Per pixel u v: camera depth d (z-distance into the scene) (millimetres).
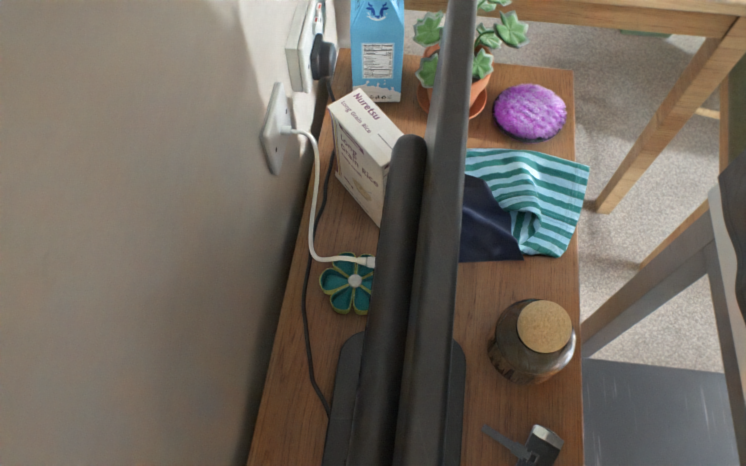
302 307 781
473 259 816
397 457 343
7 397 275
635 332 1379
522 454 682
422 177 499
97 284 344
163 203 421
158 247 422
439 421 314
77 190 311
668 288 776
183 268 475
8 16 245
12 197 261
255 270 705
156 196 408
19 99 258
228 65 521
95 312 345
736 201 575
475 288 797
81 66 301
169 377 473
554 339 631
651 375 1101
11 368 275
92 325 344
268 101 669
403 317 438
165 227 430
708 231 653
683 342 1366
